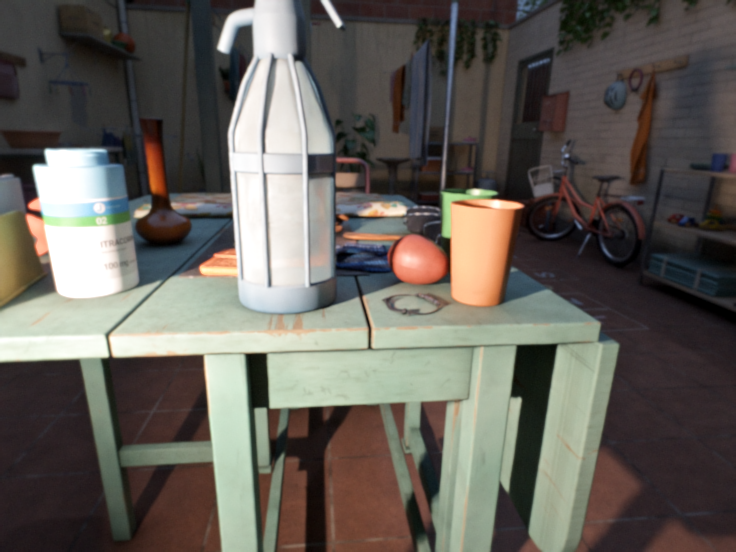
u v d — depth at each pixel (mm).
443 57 6119
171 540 1070
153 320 429
